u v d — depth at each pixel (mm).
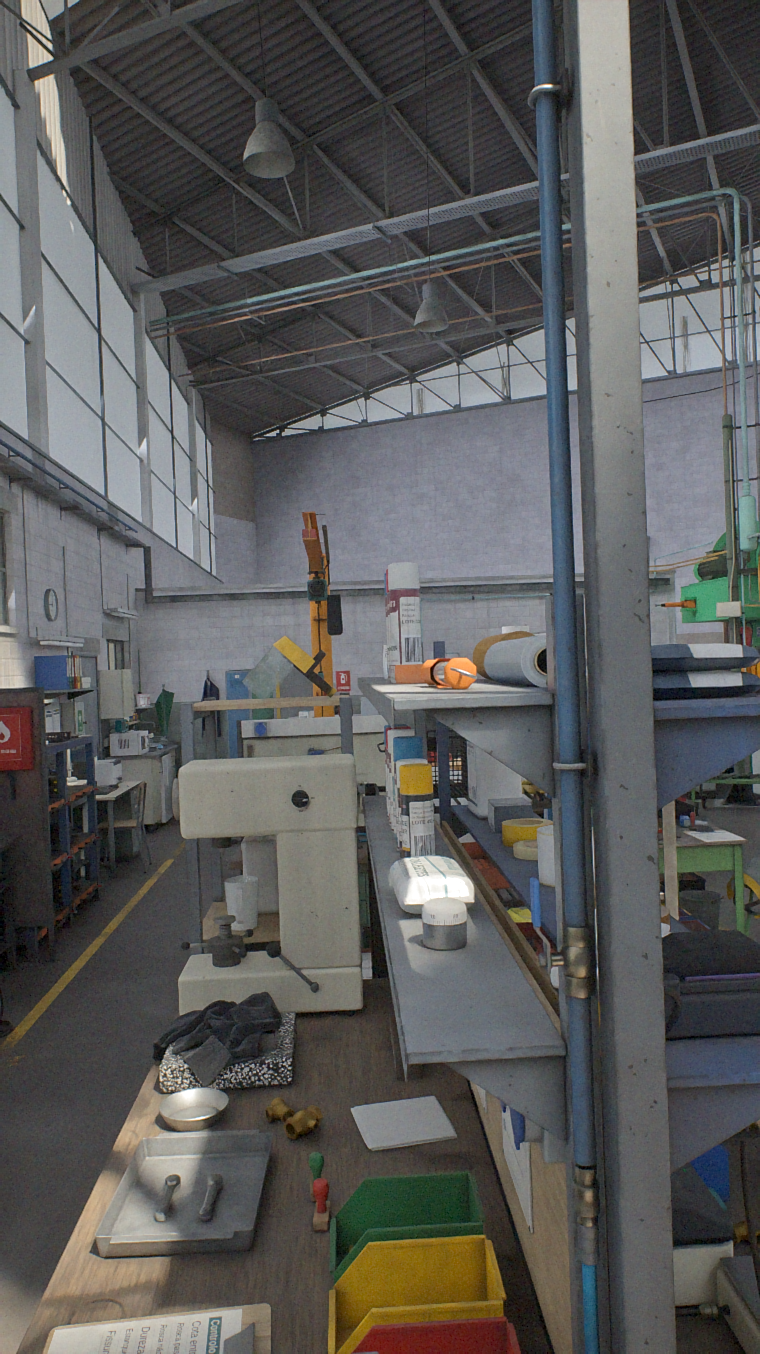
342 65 12127
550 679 991
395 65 12351
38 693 6232
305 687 9141
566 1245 1111
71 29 10729
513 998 1117
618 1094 897
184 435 19110
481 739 986
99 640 11166
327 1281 1489
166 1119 1996
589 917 978
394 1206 1553
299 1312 1420
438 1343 1204
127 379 13917
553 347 924
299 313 18683
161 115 12398
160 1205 1688
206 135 12959
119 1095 4227
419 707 969
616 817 894
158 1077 2265
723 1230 1464
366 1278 1376
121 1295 1474
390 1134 1926
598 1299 982
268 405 23139
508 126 13959
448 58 12420
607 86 888
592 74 887
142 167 13382
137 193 13731
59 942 6704
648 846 896
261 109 7292
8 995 5622
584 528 929
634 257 890
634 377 891
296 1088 2177
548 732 989
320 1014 2635
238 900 3019
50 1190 3465
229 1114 2062
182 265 16131
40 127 10029
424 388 22844
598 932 935
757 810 11106
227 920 2675
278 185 14375
